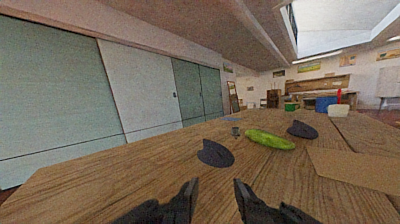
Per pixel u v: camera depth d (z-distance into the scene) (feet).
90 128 4.386
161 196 0.597
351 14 8.063
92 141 4.447
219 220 0.460
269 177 0.680
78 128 4.156
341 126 1.531
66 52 3.859
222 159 0.793
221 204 0.528
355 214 0.447
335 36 10.425
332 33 10.507
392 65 10.407
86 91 4.254
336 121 1.793
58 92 3.781
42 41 3.506
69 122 3.991
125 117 5.126
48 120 3.666
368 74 11.416
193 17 5.291
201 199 0.562
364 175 0.632
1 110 3.096
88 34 4.085
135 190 0.656
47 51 3.581
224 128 1.848
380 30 7.865
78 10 3.810
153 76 5.938
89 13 3.999
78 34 4.033
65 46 3.836
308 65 14.292
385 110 10.594
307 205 0.496
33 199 0.639
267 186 0.614
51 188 0.718
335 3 7.433
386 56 10.477
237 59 11.618
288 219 0.191
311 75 14.382
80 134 4.201
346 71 12.350
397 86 10.004
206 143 0.887
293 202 0.514
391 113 9.259
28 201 0.627
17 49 3.216
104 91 4.627
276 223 0.196
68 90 3.936
